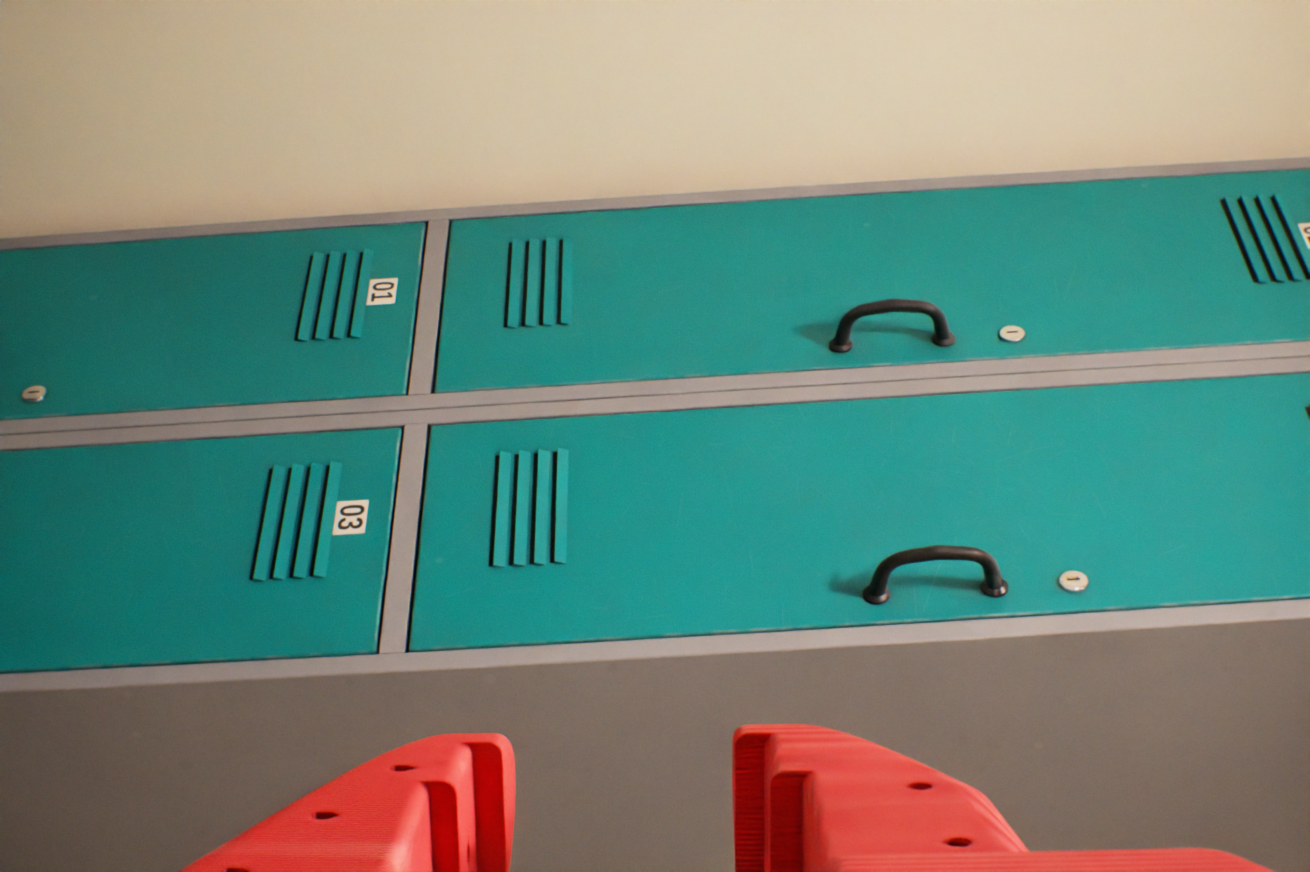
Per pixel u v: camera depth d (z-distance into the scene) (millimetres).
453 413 1750
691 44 1915
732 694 1546
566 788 1614
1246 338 1762
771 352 1787
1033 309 1811
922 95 1956
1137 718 1575
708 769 1602
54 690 1530
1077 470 1646
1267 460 1640
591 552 1608
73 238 1993
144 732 1562
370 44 1908
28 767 1587
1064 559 1569
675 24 1901
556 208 1979
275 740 1570
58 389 1810
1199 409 1694
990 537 1593
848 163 2005
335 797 125
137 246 1975
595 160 1997
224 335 1855
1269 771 1621
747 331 1812
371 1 1878
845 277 1864
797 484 1654
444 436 1727
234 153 1982
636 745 1582
